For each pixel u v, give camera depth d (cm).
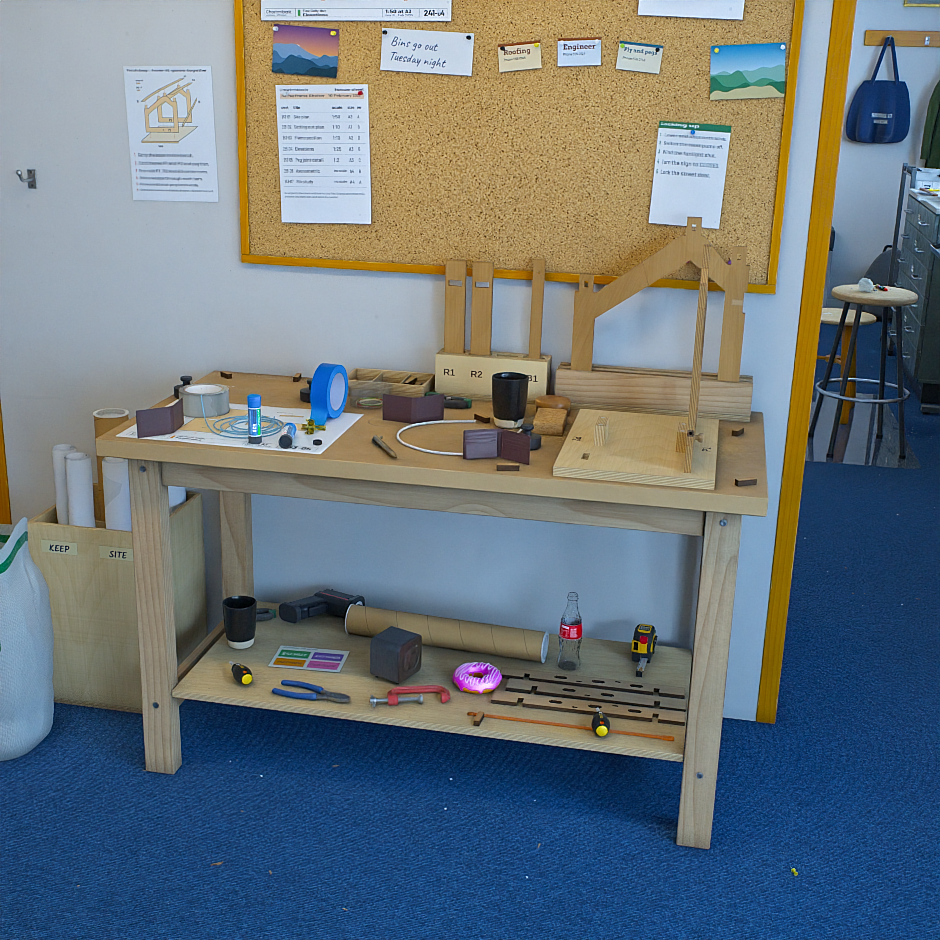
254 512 312.7
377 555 309.3
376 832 254.8
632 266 274.8
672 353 279.9
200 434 251.0
